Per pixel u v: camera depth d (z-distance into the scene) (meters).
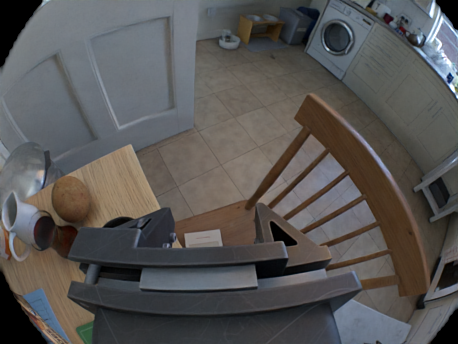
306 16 2.102
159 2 0.564
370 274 1.064
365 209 1.303
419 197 1.492
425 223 1.357
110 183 0.332
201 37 1.993
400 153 1.729
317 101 0.350
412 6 1.141
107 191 0.324
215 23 1.939
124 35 0.604
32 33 0.283
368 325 0.386
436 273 0.980
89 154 0.943
